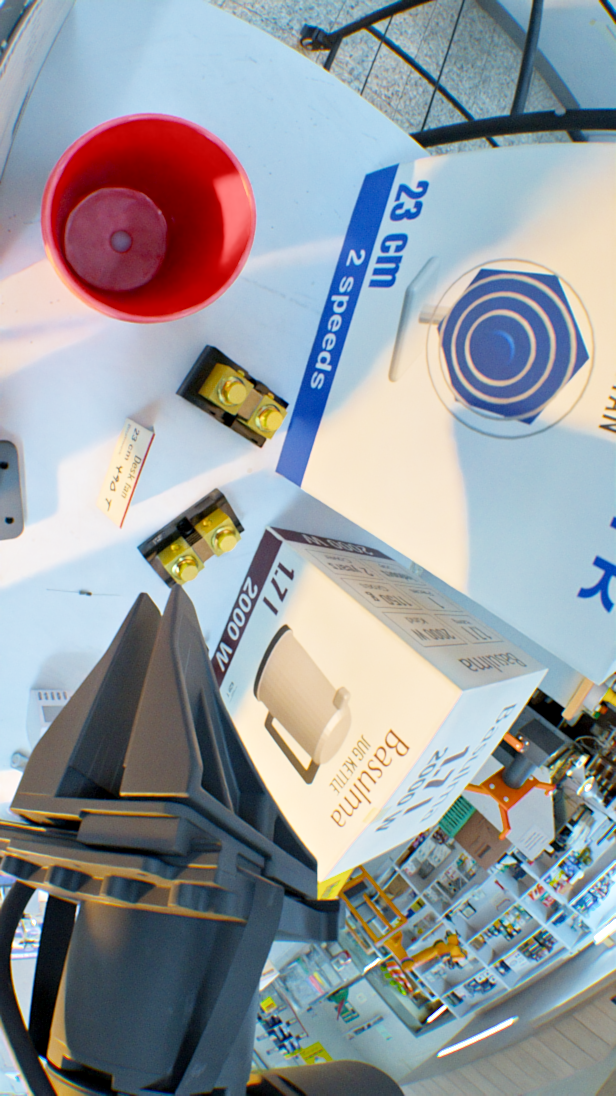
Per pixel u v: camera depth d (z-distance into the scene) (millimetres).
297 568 380
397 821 314
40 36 105
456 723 270
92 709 125
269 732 372
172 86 220
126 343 292
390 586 395
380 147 312
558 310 198
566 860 2930
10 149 194
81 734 118
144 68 205
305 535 445
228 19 205
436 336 264
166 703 116
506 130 423
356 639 318
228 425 349
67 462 306
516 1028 1936
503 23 926
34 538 315
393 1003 4075
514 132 419
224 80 232
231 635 438
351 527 487
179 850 85
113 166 205
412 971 5780
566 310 194
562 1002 1790
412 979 5295
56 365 274
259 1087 76
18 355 258
